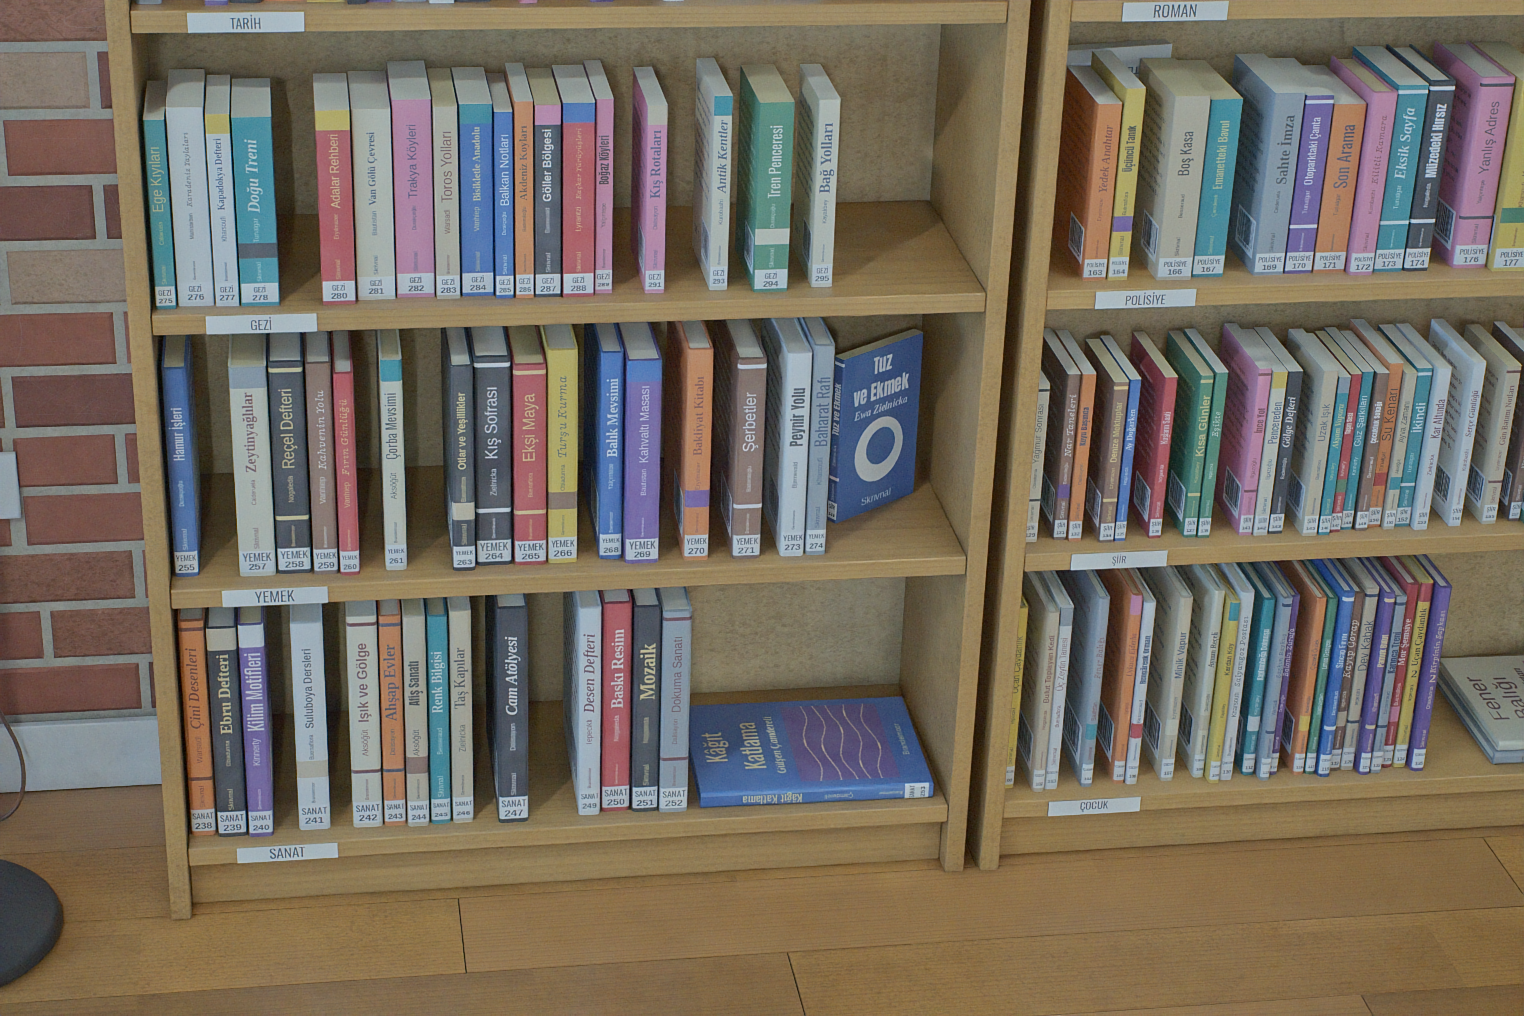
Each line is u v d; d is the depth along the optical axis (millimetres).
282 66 2997
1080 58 3040
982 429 2996
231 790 3075
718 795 3179
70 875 3184
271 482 2930
